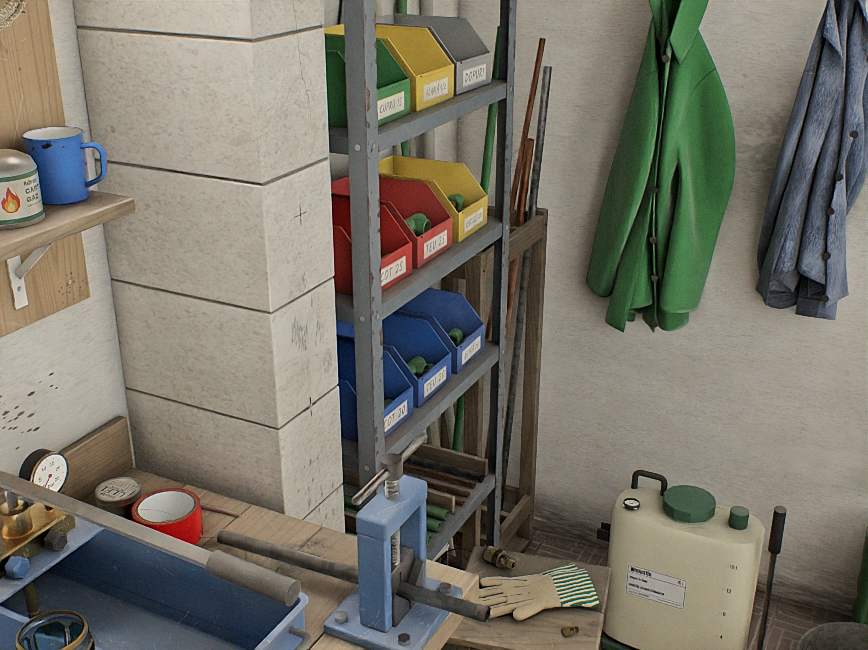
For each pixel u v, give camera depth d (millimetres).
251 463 1724
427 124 1818
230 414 1705
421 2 2477
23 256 1522
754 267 2569
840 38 2164
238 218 1544
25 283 1535
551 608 2102
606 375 2874
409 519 1438
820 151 2258
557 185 2735
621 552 2536
